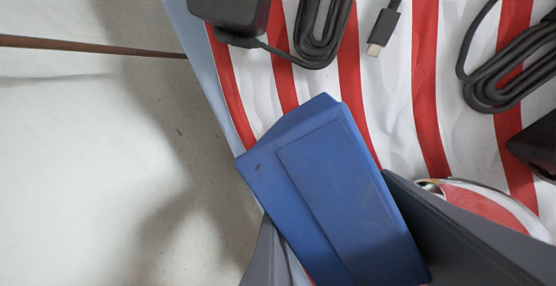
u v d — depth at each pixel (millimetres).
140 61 230
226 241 280
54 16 161
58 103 146
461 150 136
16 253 109
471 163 138
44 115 137
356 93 137
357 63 131
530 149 113
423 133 137
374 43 119
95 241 143
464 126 131
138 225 174
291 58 133
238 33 133
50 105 142
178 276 195
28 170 122
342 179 55
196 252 225
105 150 167
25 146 124
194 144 277
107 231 151
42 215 122
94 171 155
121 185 171
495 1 104
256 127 161
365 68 131
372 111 139
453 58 119
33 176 124
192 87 313
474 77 114
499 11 108
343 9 115
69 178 140
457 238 51
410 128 138
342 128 50
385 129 142
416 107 133
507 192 140
